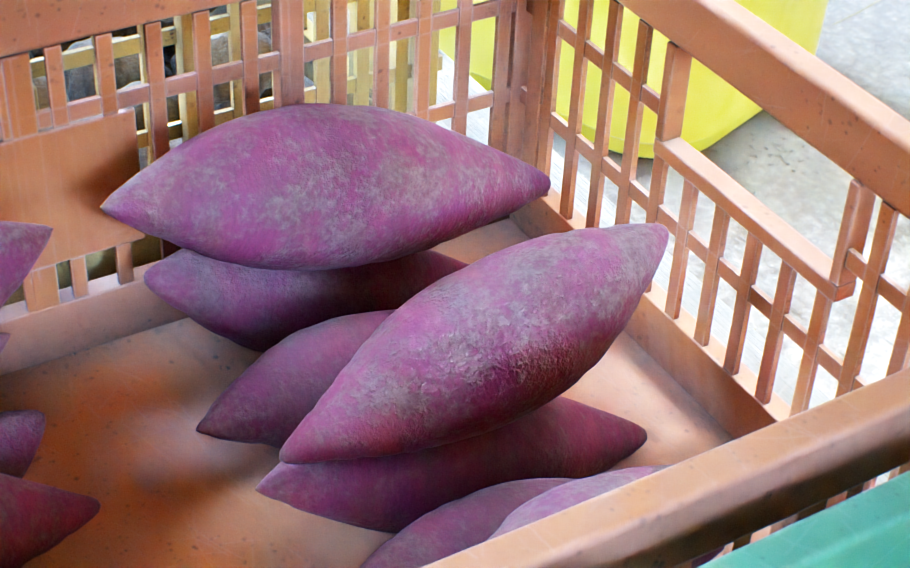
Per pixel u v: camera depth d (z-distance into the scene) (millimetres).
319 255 661
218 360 743
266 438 672
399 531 632
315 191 643
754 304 675
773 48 617
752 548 406
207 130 657
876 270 599
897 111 1373
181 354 745
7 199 677
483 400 591
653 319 746
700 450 709
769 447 437
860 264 607
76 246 710
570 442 657
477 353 588
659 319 742
